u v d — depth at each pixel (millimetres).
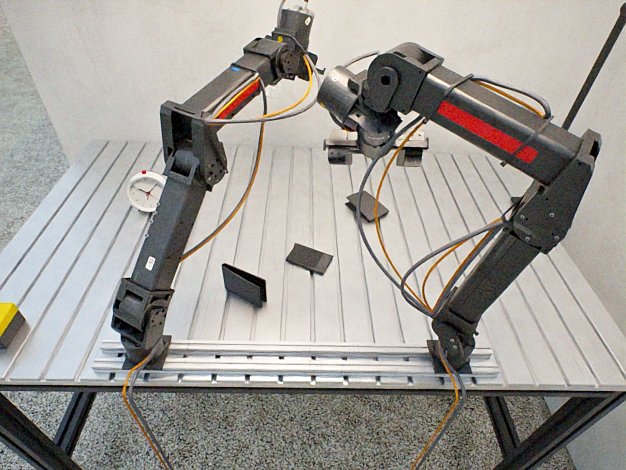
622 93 1192
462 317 631
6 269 869
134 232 978
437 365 724
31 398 1419
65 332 771
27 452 960
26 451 956
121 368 688
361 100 511
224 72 656
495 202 1161
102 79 1205
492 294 571
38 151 2600
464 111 454
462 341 653
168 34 1122
